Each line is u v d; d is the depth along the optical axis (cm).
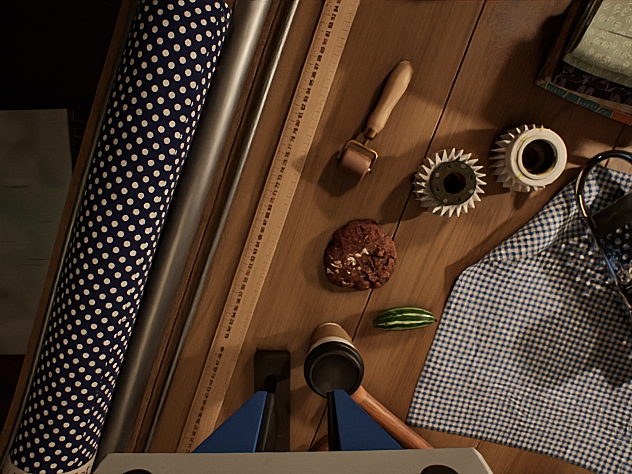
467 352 54.2
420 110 49.8
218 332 53.4
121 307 42.2
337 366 43.4
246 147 49.3
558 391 55.0
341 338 46.4
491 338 53.9
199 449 9.7
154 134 38.9
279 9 48.2
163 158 40.0
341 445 9.7
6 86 134.1
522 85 49.3
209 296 53.3
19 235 62.7
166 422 55.9
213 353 53.8
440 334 53.8
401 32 48.5
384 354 54.3
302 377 54.9
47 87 134.1
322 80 48.8
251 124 48.9
